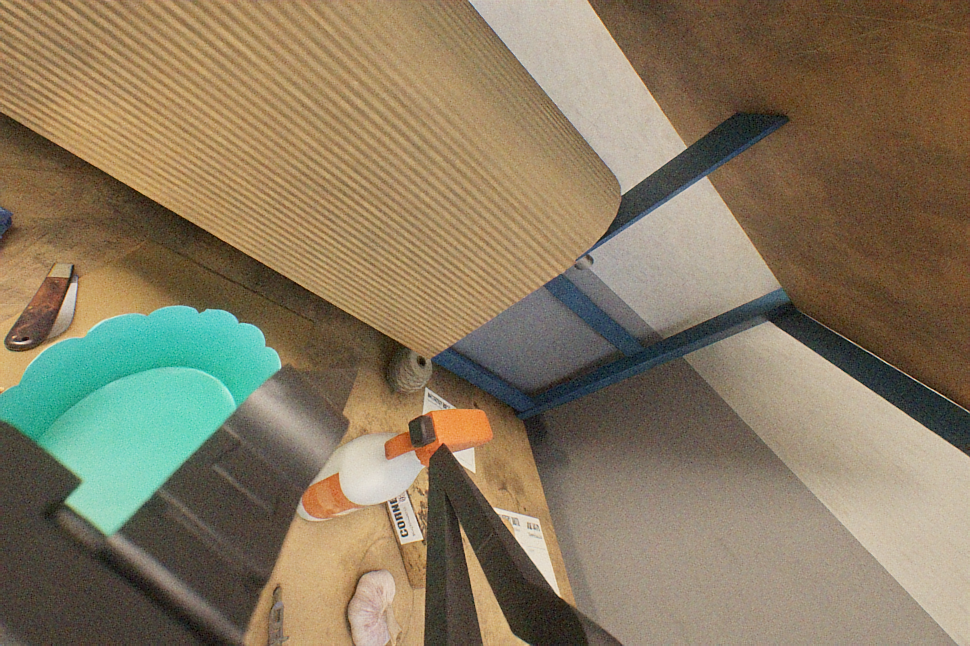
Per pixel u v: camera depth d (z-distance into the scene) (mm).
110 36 157
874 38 135
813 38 154
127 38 157
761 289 502
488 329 611
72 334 293
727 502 459
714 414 528
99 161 200
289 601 269
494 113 173
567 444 692
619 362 605
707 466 498
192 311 279
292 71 161
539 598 63
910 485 358
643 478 553
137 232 407
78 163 417
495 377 661
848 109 168
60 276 307
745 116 227
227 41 155
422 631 318
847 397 429
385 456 236
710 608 417
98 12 151
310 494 294
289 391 51
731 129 230
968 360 254
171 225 449
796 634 360
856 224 231
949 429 318
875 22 131
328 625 275
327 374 87
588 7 308
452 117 171
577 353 636
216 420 320
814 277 344
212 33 153
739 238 450
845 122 175
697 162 237
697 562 449
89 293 324
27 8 153
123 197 428
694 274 494
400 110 168
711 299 523
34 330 268
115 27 155
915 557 333
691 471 509
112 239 379
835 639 341
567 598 469
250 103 172
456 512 93
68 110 182
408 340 289
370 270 240
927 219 183
